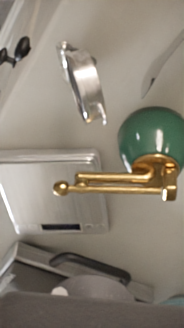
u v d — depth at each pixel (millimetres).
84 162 614
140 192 538
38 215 695
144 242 761
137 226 734
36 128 609
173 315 71
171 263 796
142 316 70
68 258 741
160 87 552
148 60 528
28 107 586
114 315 70
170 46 502
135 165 550
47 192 659
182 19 492
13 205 683
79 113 536
